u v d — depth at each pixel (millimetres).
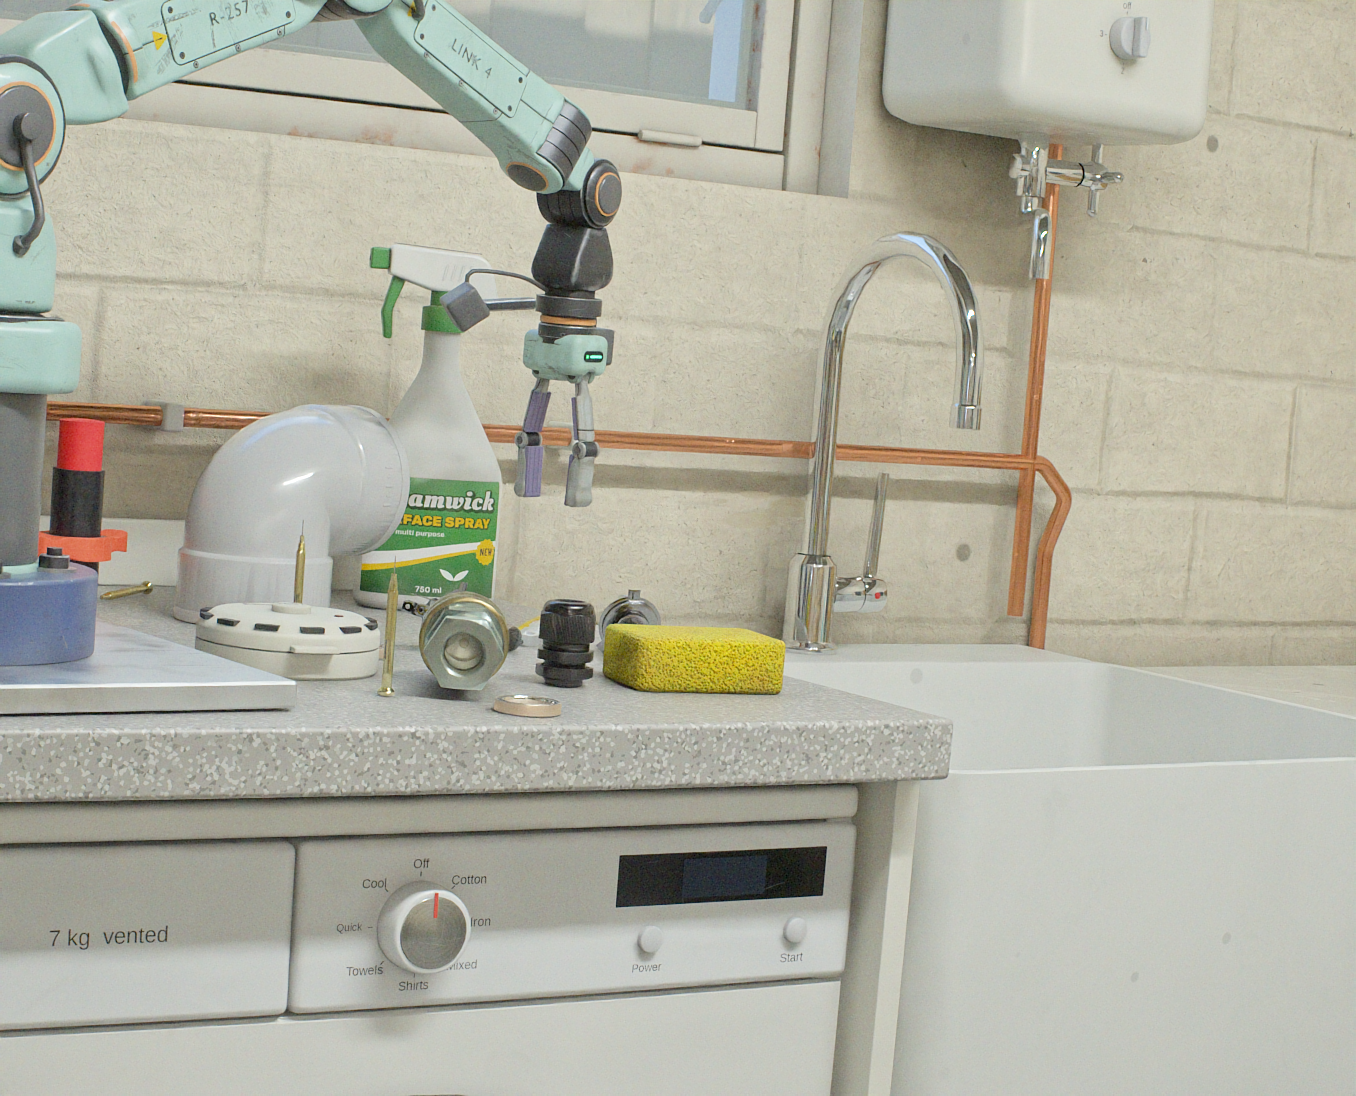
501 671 1660
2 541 1412
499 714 1477
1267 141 2558
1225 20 2512
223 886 1416
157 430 1981
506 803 1508
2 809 1347
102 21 1460
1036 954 1716
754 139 2299
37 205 1396
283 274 2023
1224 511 2578
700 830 1581
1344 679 2445
